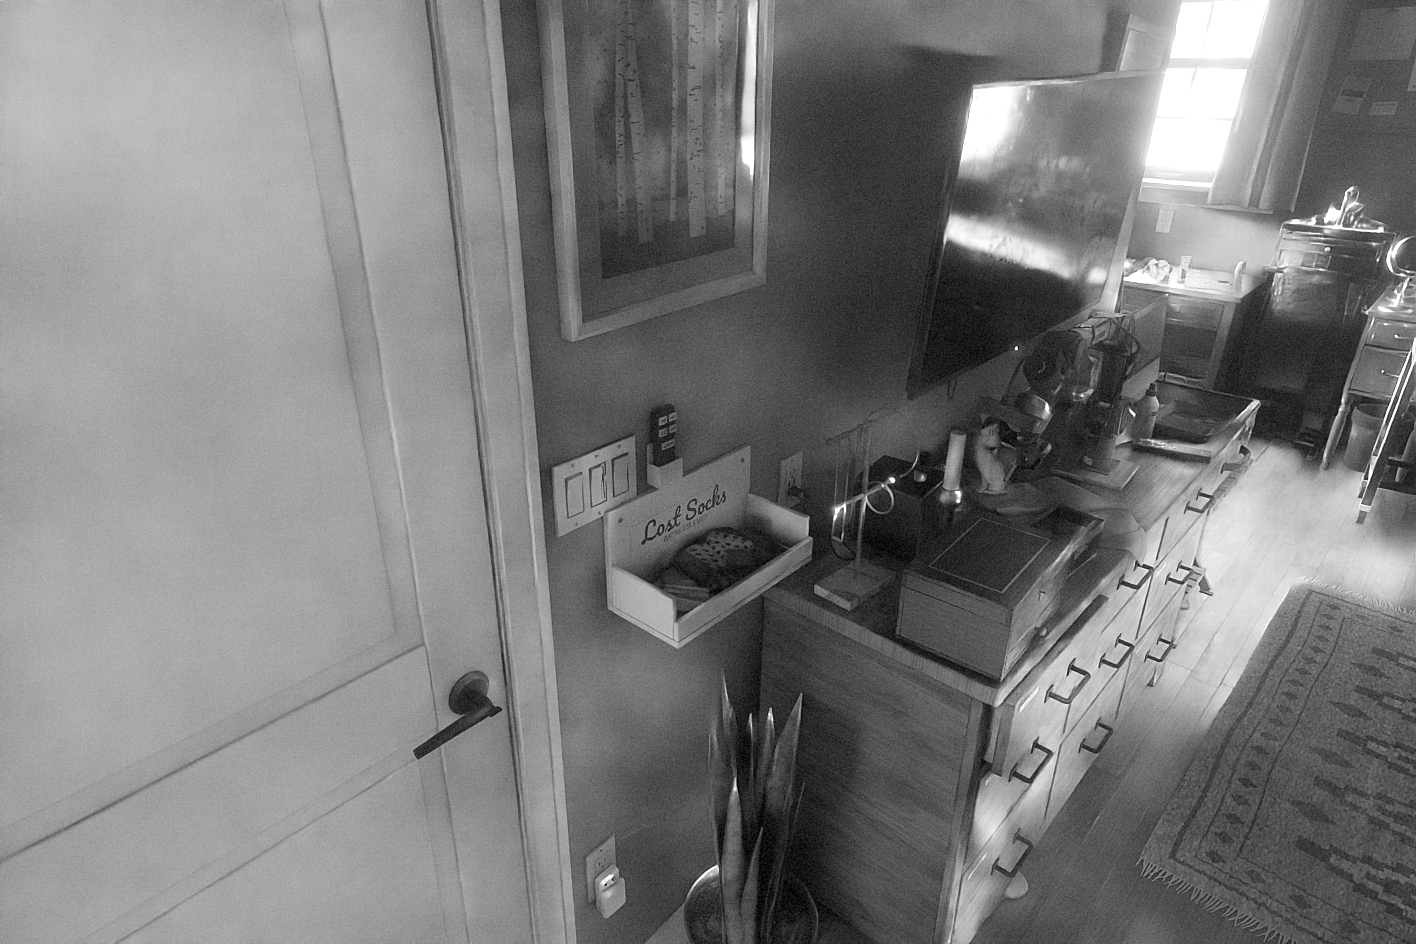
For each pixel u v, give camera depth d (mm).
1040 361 1669
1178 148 4669
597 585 1419
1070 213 1961
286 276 919
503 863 1449
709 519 1573
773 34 1318
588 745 1524
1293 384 4282
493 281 1088
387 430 1063
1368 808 2357
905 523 1774
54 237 768
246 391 923
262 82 852
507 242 1082
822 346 1711
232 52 827
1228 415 2463
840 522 1977
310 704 1090
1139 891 2122
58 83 741
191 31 799
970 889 1778
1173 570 2445
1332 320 4153
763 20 1299
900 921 1806
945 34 1714
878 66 1581
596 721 1521
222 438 919
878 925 1856
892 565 1786
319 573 1047
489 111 1019
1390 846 2250
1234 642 2999
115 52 763
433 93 978
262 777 1069
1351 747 2557
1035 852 2216
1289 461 4294
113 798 951
